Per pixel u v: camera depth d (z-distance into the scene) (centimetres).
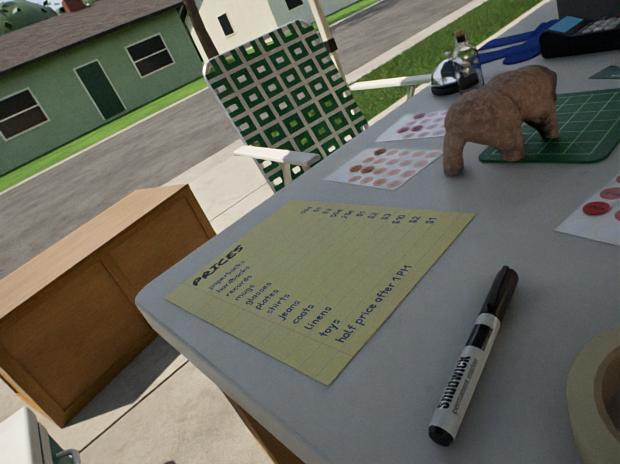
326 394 29.5
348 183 58.9
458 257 36.6
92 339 171.1
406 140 64.5
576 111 50.7
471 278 33.8
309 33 168.1
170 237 198.0
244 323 40.1
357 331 33.5
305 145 164.5
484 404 24.5
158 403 153.0
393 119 75.6
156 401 154.3
